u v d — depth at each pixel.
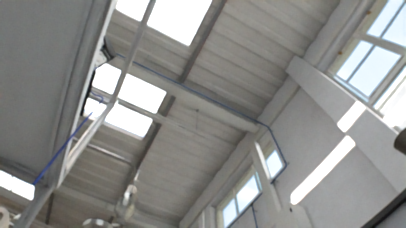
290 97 3.378
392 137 1.609
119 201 3.376
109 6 0.589
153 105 4.349
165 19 3.638
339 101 2.310
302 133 2.830
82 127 4.257
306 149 2.641
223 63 3.680
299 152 2.731
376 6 2.621
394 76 2.043
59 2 0.581
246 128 3.833
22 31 0.614
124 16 3.353
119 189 5.003
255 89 3.848
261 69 3.723
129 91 4.217
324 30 3.303
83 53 0.607
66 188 4.791
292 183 2.607
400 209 0.968
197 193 4.991
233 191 4.028
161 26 3.688
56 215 5.508
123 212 3.247
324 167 2.275
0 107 0.730
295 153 2.790
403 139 1.151
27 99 0.715
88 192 4.922
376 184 1.682
